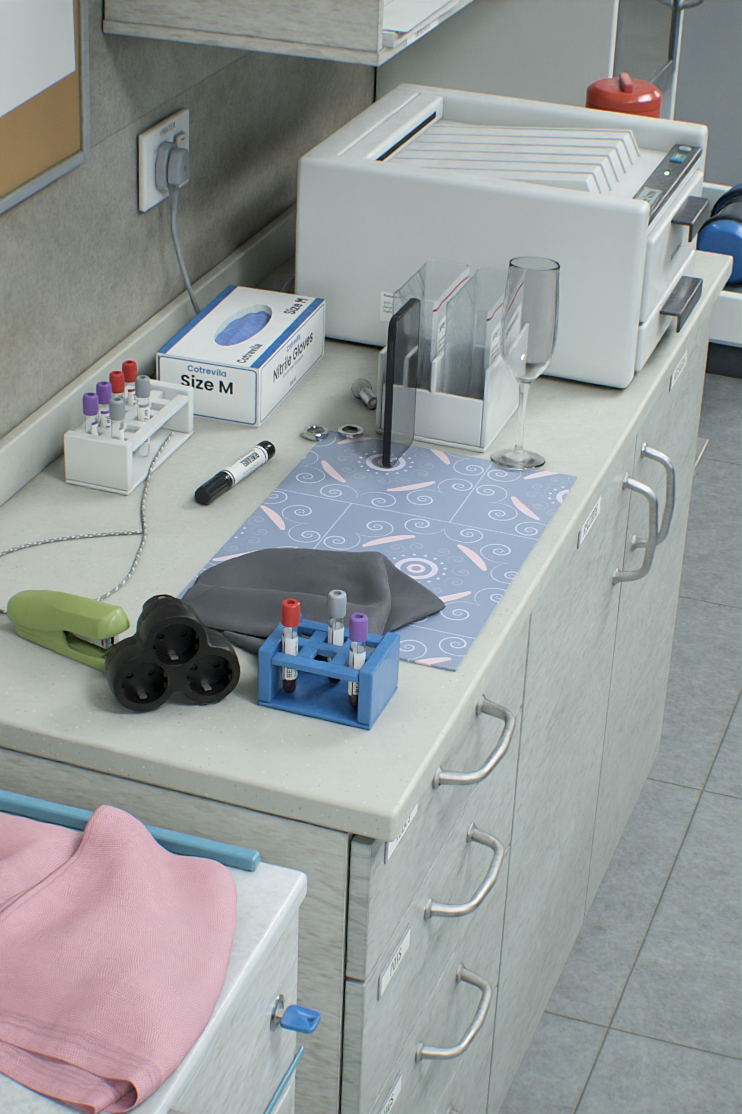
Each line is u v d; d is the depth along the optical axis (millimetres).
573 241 2304
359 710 1732
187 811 1708
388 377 2118
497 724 2026
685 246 2521
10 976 1305
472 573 1979
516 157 2457
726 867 3081
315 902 1706
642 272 2316
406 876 1793
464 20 2862
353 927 1706
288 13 2026
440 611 1914
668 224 2382
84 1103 1226
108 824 1428
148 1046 1254
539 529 2064
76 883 1393
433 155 2488
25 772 1750
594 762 2625
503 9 2836
